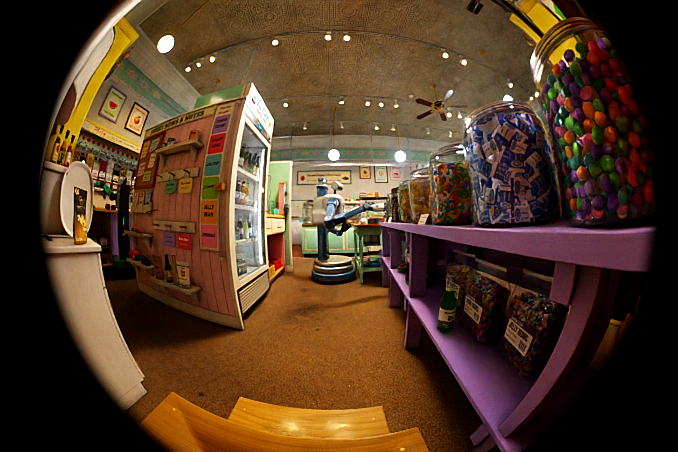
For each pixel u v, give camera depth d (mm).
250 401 235
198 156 1022
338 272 2101
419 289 825
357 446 74
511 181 223
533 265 416
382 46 2368
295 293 1732
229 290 944
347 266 2193
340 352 806
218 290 934
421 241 853
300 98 3911
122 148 1173
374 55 2611
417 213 747
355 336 979
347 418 229
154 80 1464
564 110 81
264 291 1465
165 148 891
